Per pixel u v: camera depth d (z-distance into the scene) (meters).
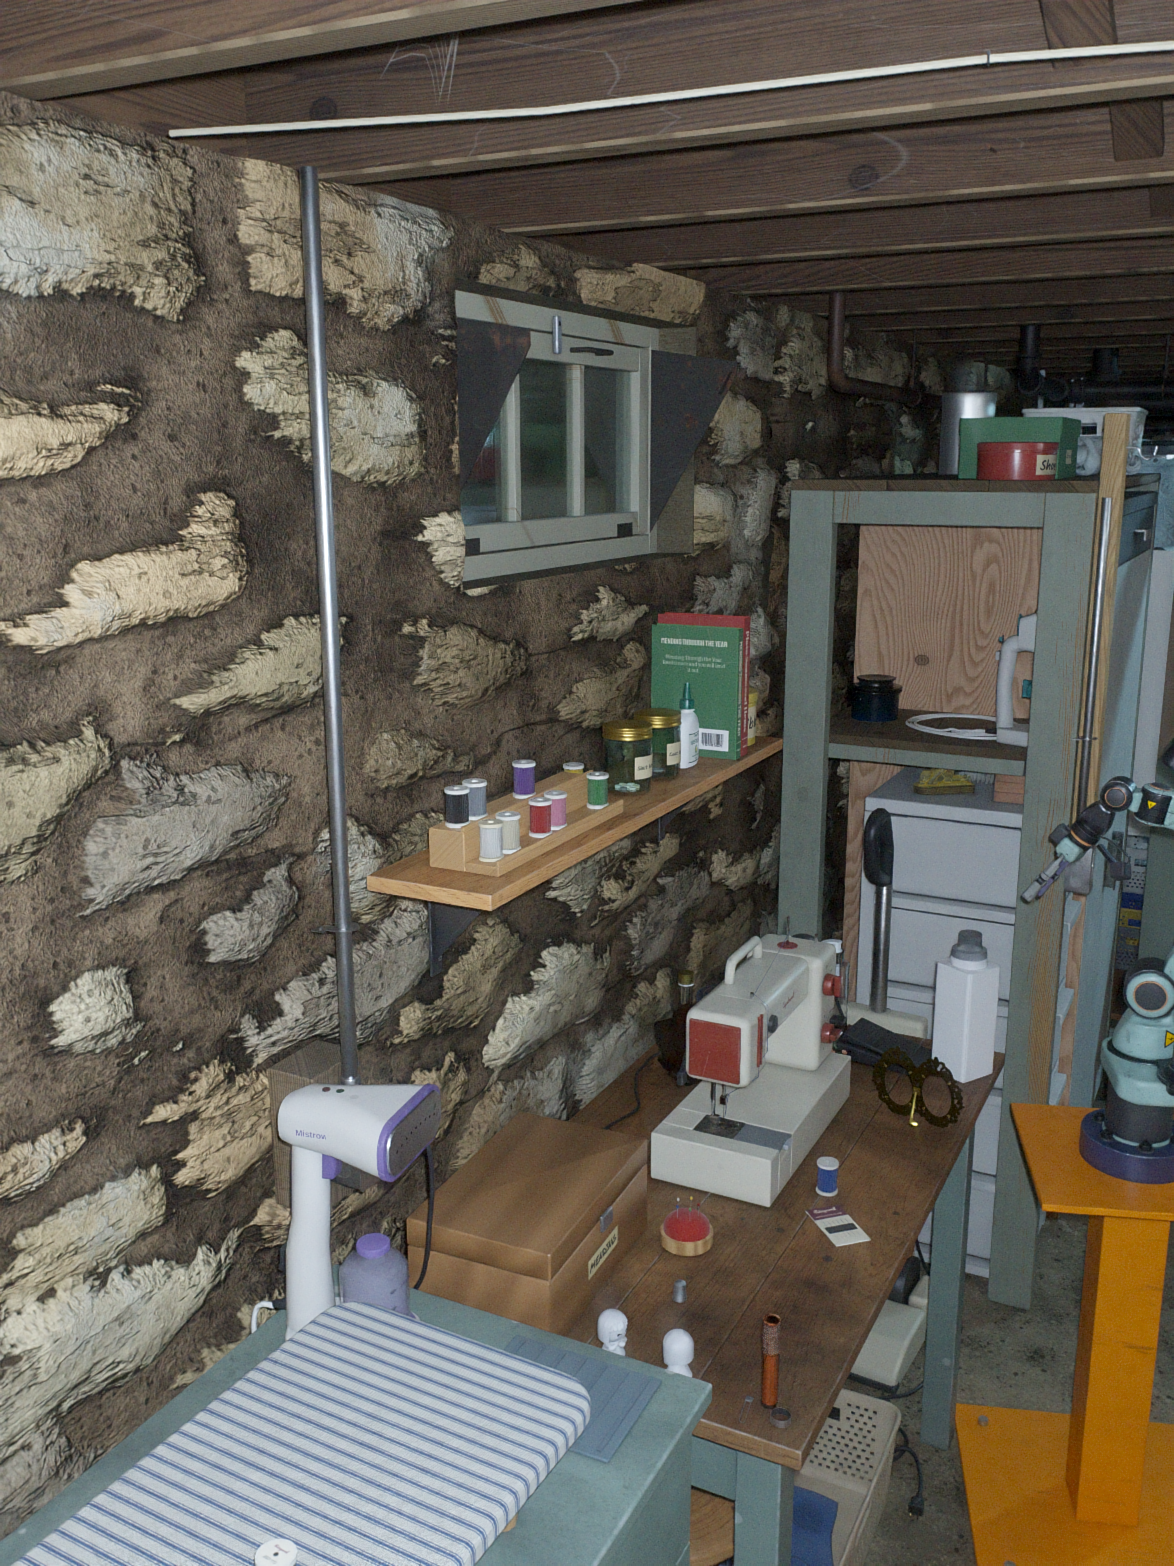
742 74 1.273
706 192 1.733
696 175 1.735
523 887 1.598
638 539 2.500
